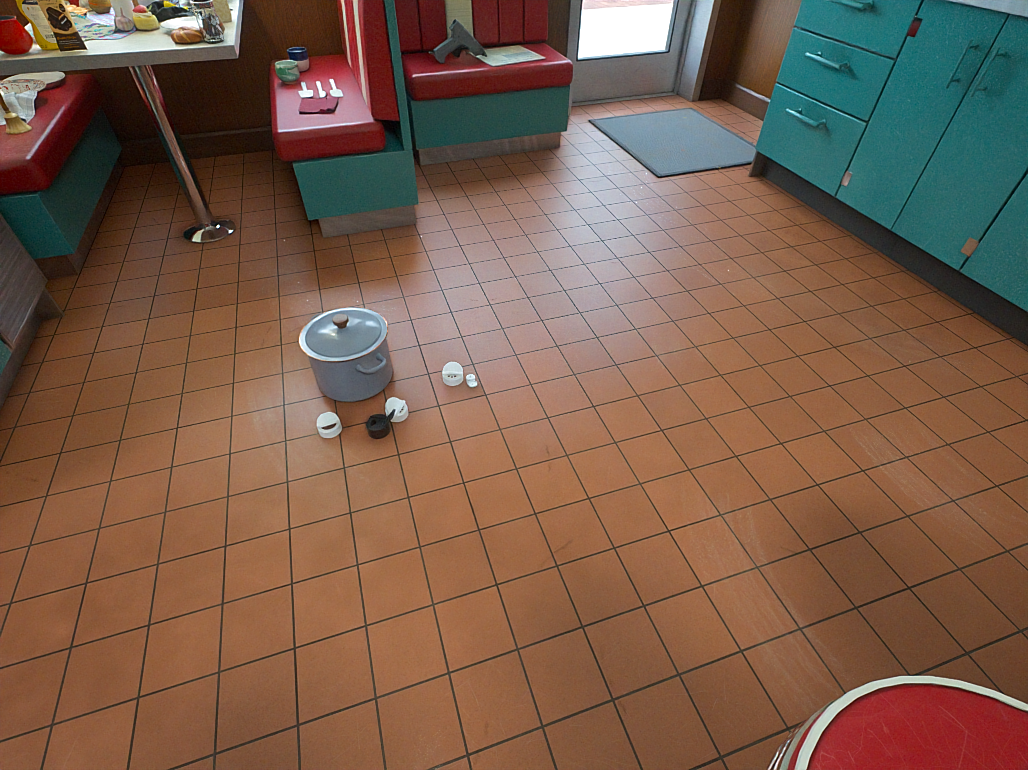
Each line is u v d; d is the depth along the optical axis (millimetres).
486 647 1172
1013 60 1678
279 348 1876
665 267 2244
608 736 1055
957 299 2072
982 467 1517
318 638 1186
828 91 2296
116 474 1497
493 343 1897
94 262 2265
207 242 2377
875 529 1378
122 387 1739
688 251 2334
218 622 1210
